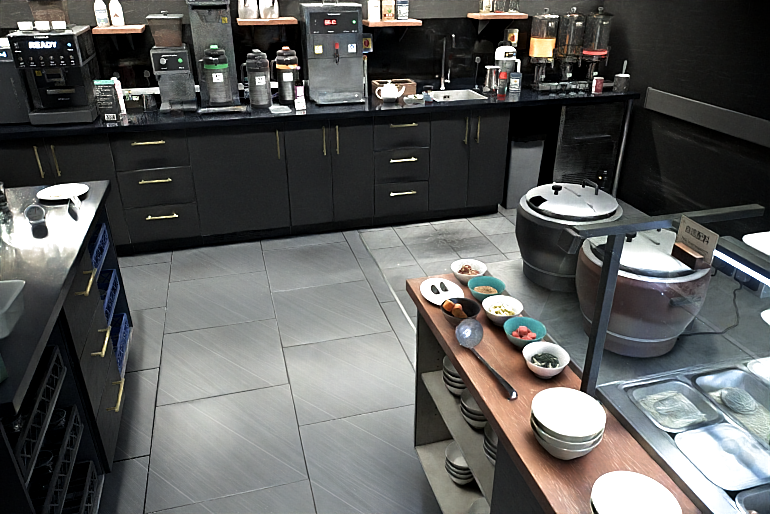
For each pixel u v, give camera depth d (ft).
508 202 15.639
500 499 4.706
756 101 11.856
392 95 13.763
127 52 13.401
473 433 6.067
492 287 6.045
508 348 5.243
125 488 7.349
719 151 12.898
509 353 5.175
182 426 8.333
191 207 13.048
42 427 5.366
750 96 11.976
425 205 14.626
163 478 7.489
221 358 9.778
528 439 4.236
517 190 15.540
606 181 16.008
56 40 11.236
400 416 8.517
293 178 13.401
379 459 7.777
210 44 12.953
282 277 12.319
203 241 13.688
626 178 16.039
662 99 14.226
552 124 15.204
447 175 14.435
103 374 7.340
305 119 12.835
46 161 11.844
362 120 13.260
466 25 15.248
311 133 13.070
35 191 8.421
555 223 5.548
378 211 14.343
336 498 7.209
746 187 12.335
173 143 12.362
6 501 4.710
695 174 13.644
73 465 6.160
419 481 7.446
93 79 12.458
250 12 13.291
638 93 14.873
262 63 12.874
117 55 13.372
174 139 12.333
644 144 15.185
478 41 15.516
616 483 3.610
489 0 14.873
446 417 6.282
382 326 10.649
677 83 13.839
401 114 13.450
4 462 4.555
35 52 11.228
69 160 11.953
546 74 16.421
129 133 12.044
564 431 4.075
